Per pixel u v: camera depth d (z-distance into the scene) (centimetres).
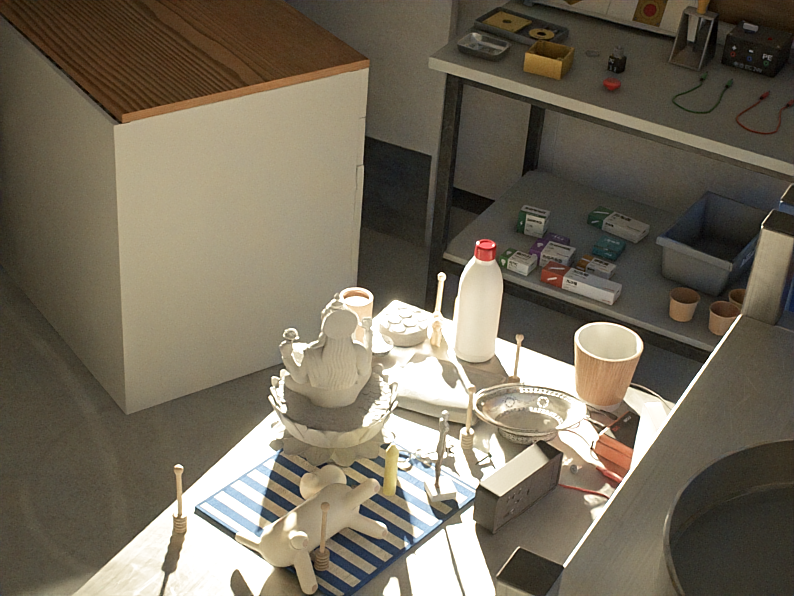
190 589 193.1
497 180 434.2
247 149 329.7
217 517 204.2
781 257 141.5
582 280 360.5
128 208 319.1
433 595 195.2
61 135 333.1
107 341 345.3
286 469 213.6
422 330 241.2
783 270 142.1
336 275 365.4
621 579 114.3
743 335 143.4
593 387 227.4
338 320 206.7
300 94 330.5
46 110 336.7
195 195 327.8
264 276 351.8
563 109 336.0
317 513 197.3
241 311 353.2
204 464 336.3
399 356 239.3
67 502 322.7
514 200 398.1
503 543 204.4
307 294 362.9
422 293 401.0
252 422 350.0
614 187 415.6
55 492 325.1
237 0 359.7
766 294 144.2
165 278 334.7
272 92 325.7
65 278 357.6
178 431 345.4
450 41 385.3
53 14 345.7
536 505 211.5
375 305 394.7
